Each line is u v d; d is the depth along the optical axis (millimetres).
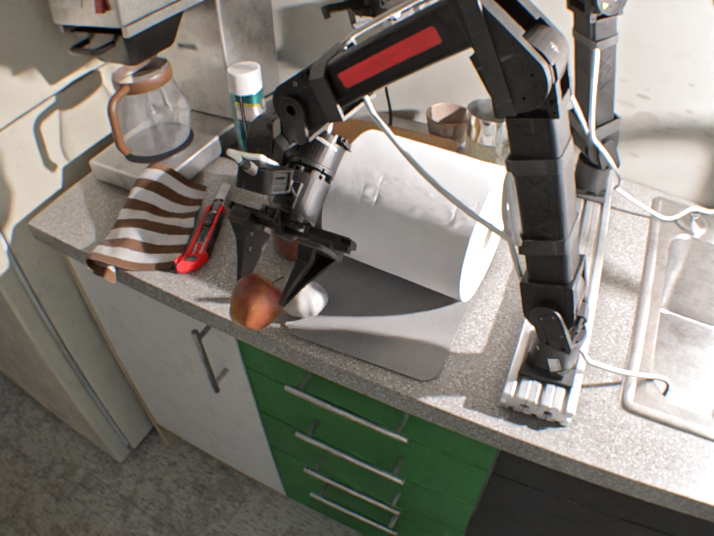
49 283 1087
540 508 794
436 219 669
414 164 558
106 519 1401
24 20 819
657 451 600
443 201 671
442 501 930
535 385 644
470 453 776
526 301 587
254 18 1003
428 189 682
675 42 796
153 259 853
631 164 984
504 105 444
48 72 915
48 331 1120
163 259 853
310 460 1082
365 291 797
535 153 477
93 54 767
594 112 776
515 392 644
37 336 1091
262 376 926
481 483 822
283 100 575
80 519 1392
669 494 563
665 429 621
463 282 697
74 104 1002
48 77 919
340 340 734
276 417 1015
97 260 826
